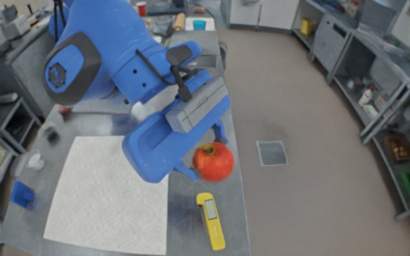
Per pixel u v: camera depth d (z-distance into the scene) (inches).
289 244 46.98
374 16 70.23
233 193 20.52
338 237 47.04
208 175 11.43
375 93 74.86
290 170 61.66
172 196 20.12
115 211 18.64
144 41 8.79
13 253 38.22
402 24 56.70
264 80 91.76
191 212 19.12
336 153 66.14
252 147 67.09
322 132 72.43
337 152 66.43
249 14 122.19
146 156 9.21
